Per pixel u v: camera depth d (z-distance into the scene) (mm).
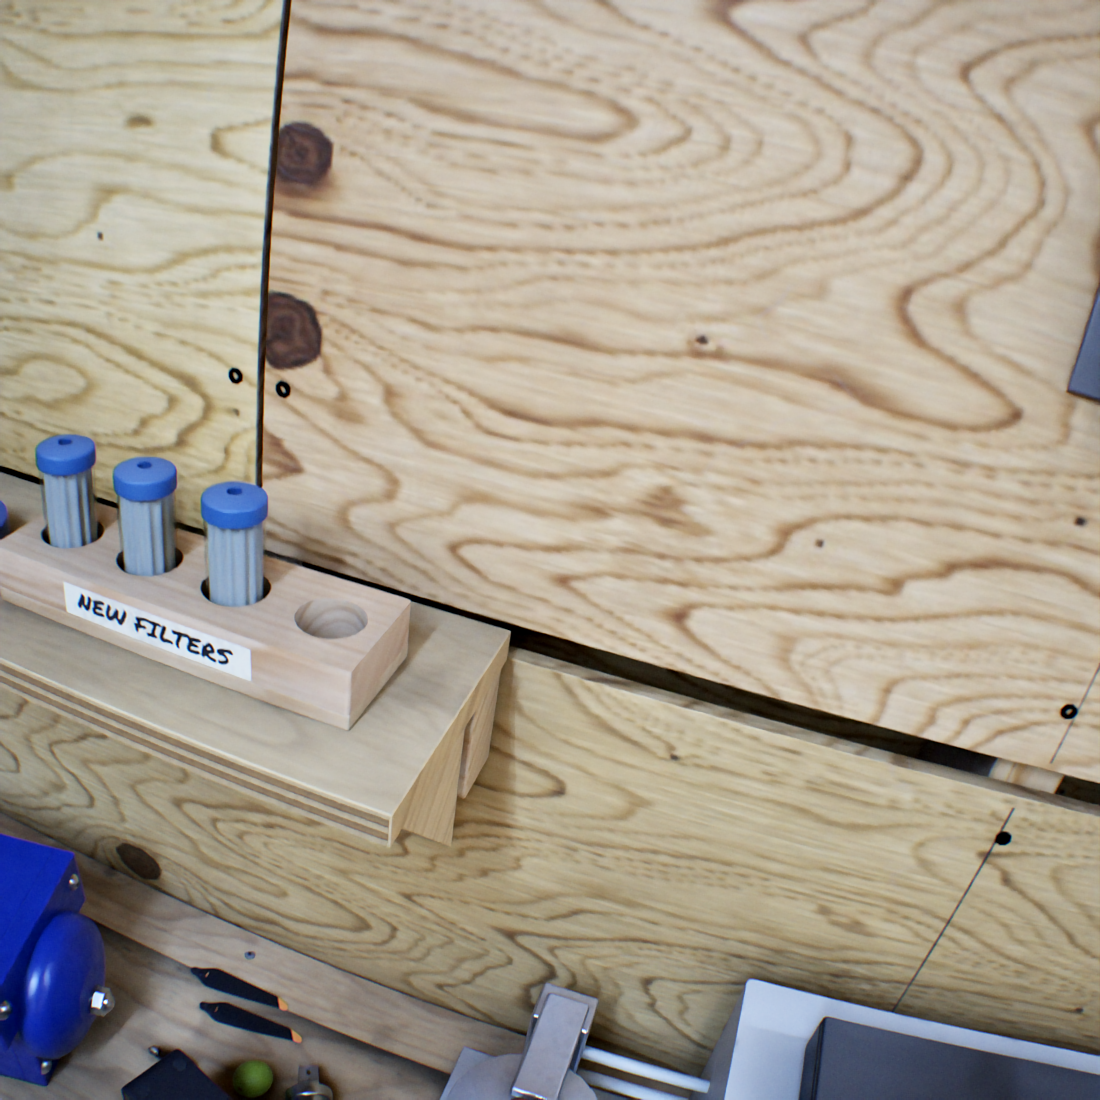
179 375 454
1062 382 343
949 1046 420
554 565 441
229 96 385
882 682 419
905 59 310
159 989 577
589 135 355
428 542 454
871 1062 410
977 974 479
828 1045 418
